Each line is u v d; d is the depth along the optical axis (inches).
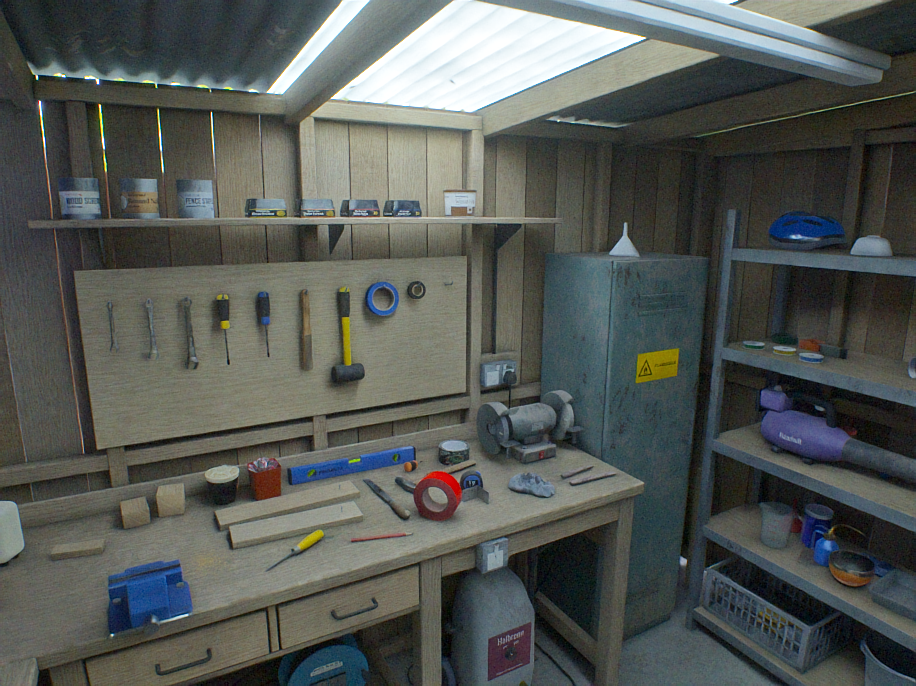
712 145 105.49
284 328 75.16
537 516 69.65
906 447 84.10
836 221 81.04
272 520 66.13
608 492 75.23
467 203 78.46
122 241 66.42
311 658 68.61
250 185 72.11
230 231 71.98
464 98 81.70
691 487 119.81
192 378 70.78
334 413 83.21
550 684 89.08
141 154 65.70
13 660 45.10
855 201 85.31
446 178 84.84
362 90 75.29
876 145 83.57
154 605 47.81
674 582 100.82
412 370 85.36
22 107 58.51
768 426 87.87
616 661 84.21
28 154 60.51
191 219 60.87
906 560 85.41
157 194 61.98
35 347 64.09
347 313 77.18
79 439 67.94
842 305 88.54
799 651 84.59
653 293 84.87
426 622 65.77
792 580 83.04
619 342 83.34
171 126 66.65
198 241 70.39
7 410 63.85
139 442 69.13
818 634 92.42
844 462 84.16
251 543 62.39
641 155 102.14
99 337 65.06
